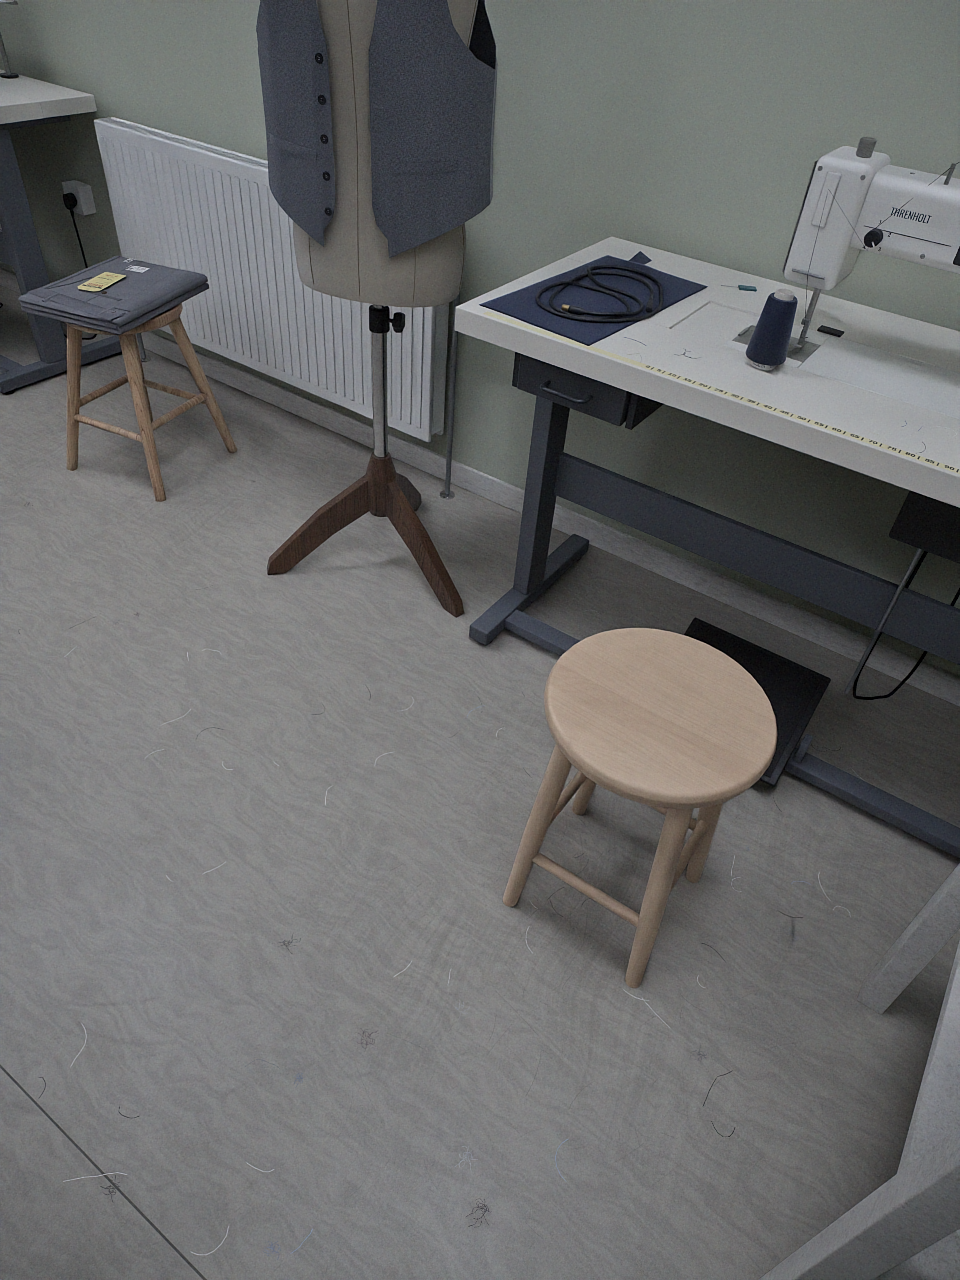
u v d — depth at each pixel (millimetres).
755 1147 1160
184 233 2346
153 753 1595
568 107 1668
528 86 1691
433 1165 1116
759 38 1426
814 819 1591
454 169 1405
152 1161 1096
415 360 2105
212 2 2016
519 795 1583
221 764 1587
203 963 1298
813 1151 1162
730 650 1724
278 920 1360
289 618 1910
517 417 2146
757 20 1415
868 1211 781
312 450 2472
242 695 1723
